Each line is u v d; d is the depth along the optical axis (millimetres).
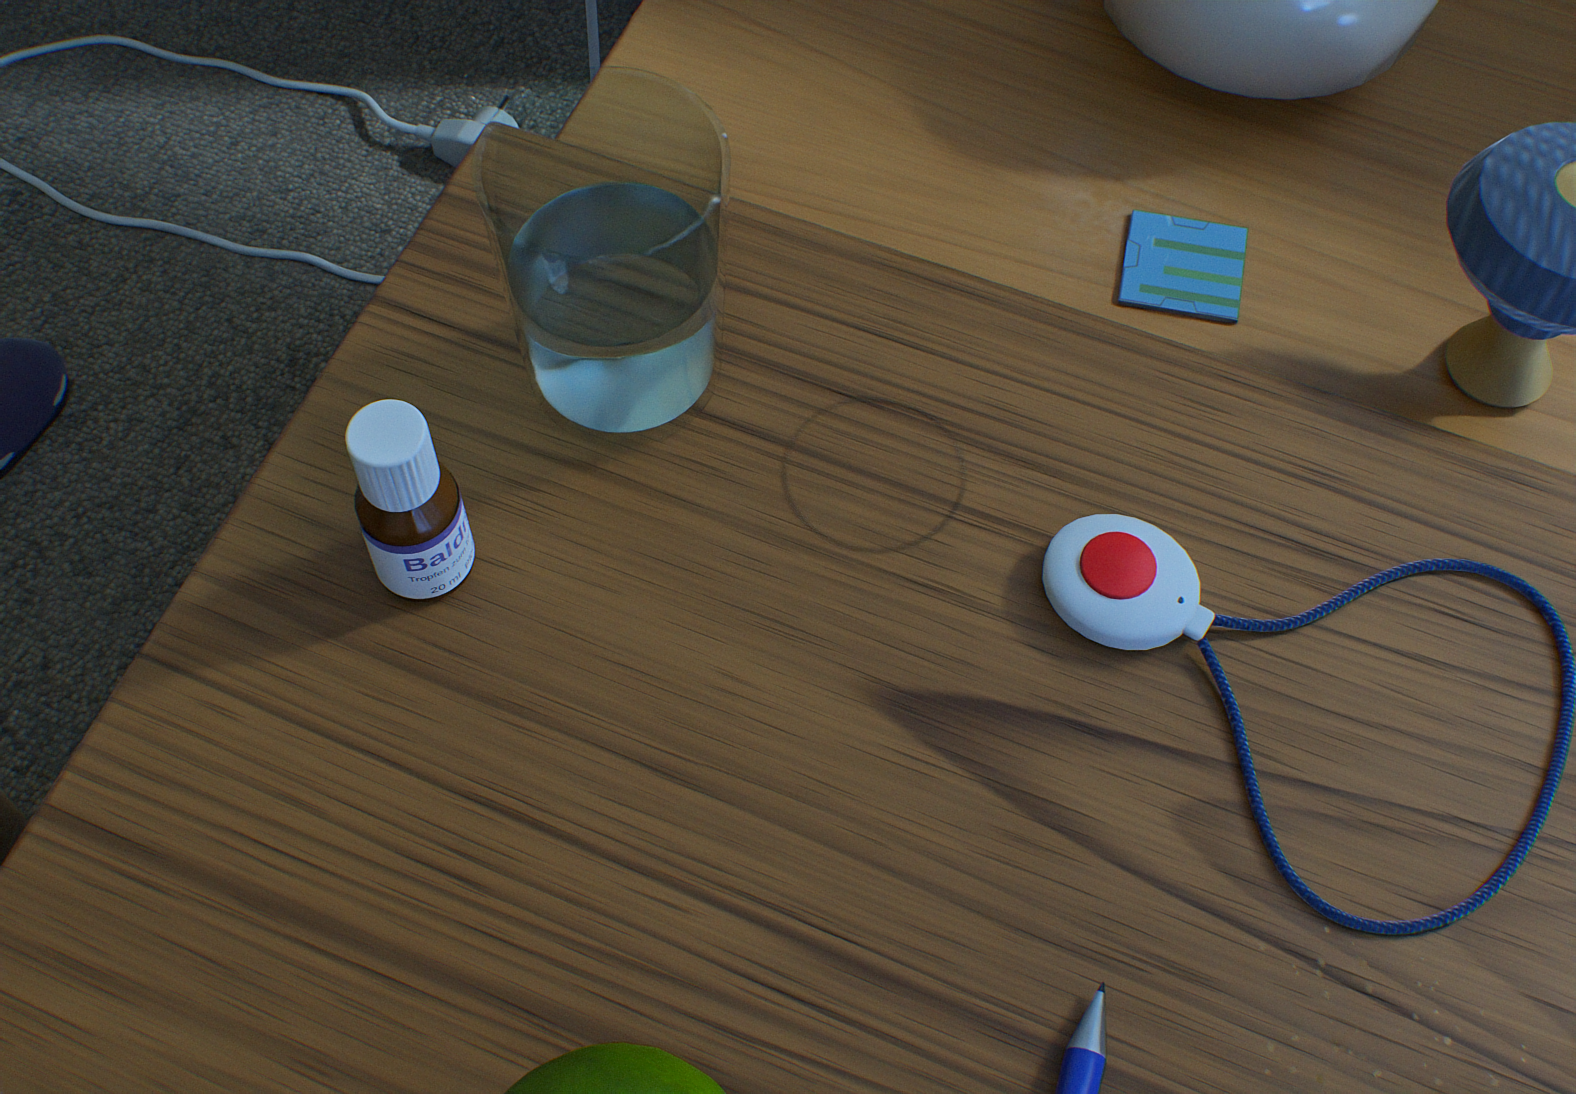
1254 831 529
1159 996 506
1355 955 511
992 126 711
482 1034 504
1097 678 553
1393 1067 496
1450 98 716
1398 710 547
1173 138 707
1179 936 514
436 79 1483
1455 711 546
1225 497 583
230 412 1330
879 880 524
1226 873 523
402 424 516
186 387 1342
